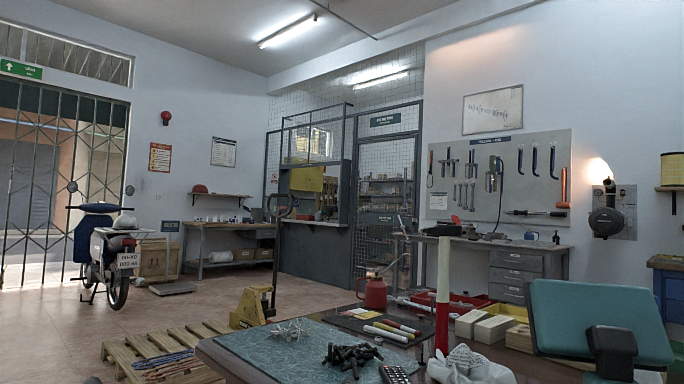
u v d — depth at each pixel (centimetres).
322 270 518.8
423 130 414.6
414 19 427.2
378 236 750.8
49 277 470.0
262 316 266.7
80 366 227.4
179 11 437.3
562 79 317.4
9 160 957.3
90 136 1092.4
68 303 359.9
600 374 37.3
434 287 389.5
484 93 366.3
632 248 274.7
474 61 377.0
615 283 280.3
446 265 88.4
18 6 407.5
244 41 509.2
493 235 302.8
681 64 263.1
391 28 451.2
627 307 40.9
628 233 276.6
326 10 401.2
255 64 590.4
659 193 266.2
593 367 79.5
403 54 459.4
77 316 322.1
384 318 111.9
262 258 585.4
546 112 324.5
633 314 40.4
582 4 311.0
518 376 76.3
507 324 101.3
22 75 407.3
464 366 73.0
